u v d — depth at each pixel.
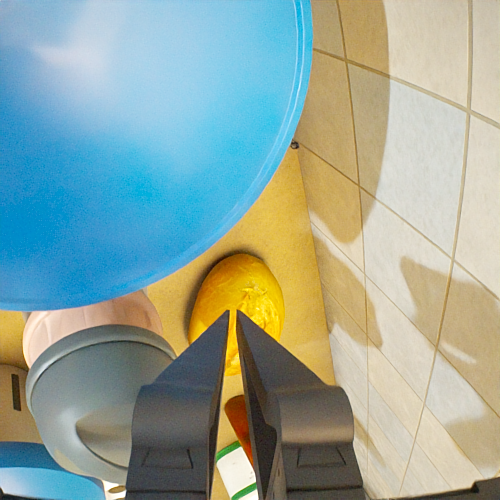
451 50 0.163
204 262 0.433
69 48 0.126
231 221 0.198
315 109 0.316
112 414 0.196
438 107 0.192
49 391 0.198
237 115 0.168
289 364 0.134
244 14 0.142
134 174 0.166
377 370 0.477
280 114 0.175
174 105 0.155
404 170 0.249
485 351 0.253
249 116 0.170
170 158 0.168
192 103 0.157
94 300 0.194
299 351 0.605
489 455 0.300
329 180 0.359
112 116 0.148
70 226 0.168
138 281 0.198
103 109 0.145
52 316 0.232
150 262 0.196
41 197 0.155
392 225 0.297
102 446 0.209
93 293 0.193
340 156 0.319
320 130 0.327
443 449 0.388
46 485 0.290
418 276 0.295
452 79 0.173
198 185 0.181
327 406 0.106
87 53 0.130
